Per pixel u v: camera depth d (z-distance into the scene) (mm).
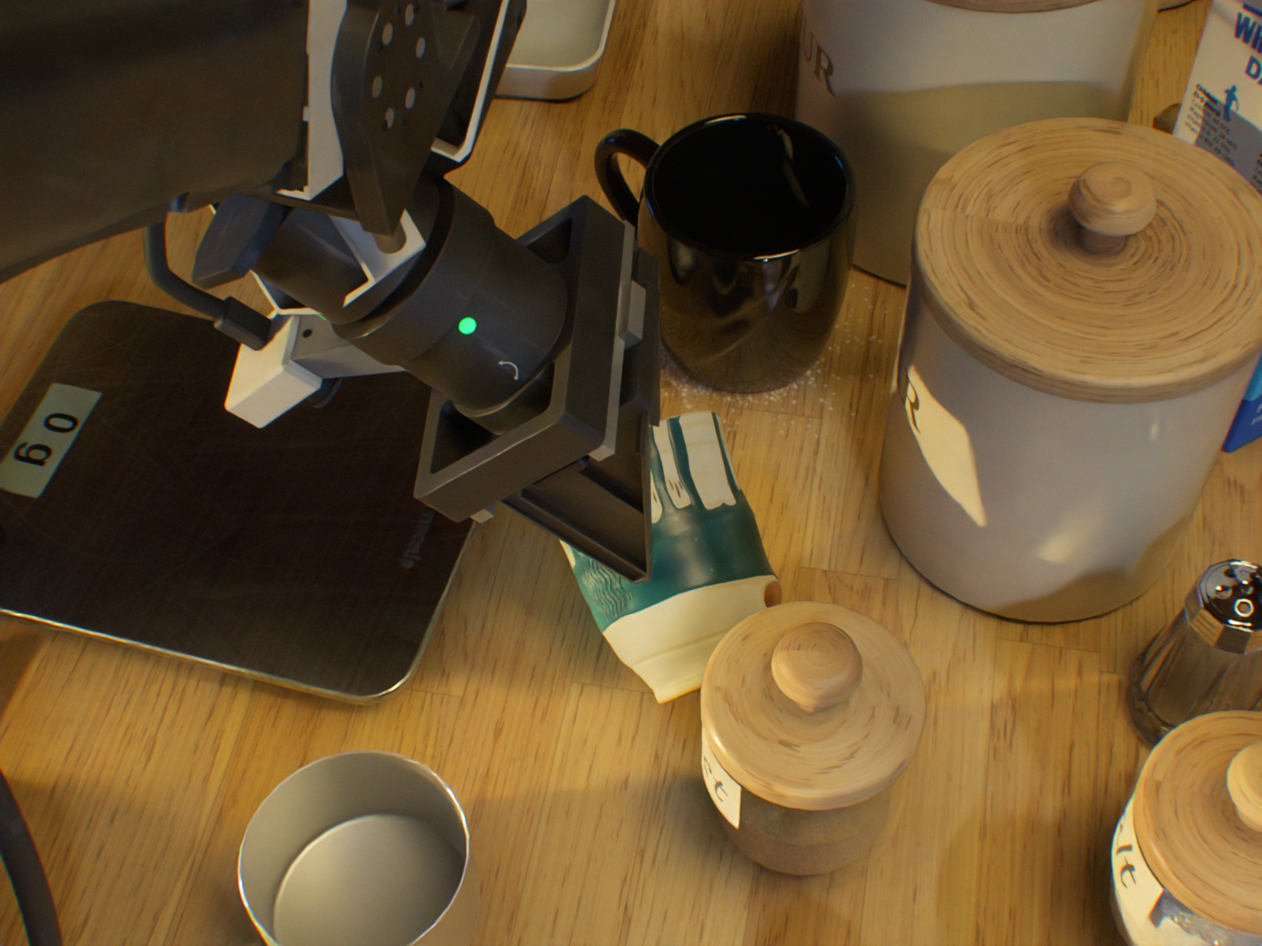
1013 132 656
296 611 702
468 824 665
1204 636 639
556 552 739
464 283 534
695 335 752
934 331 622
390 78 458
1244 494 753
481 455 557
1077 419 602
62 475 744
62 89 335
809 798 577
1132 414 598
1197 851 561
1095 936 635
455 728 689
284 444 753
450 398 574
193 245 850
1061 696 695
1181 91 907
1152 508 654
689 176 776
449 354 547
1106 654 706
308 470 744
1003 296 606
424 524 727
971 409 626
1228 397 617
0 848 360
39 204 337
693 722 690
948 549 697
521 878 651
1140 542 673
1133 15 713
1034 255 617
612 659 707
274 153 422
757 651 608
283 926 640
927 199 635
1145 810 571
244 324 587
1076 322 598
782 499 754
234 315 585
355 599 705
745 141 769
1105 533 659
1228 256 616
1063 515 648
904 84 730
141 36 363
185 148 386
